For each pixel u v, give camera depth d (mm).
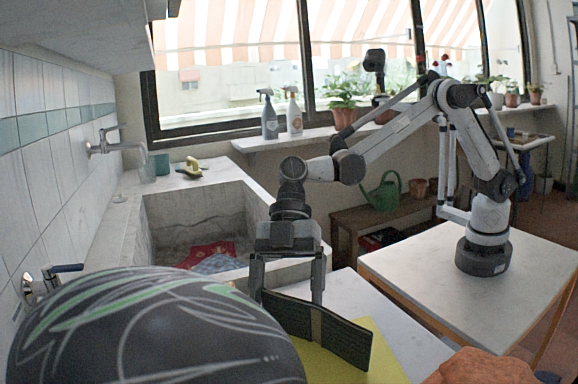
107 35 586
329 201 2112
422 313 588
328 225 2138
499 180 605
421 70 2294
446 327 519
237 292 258
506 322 455
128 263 671
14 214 355
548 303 456
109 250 732
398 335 441
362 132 1818
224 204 1316
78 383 116
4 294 264
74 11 322
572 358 795
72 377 117
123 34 612
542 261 601
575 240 1739
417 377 343
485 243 626
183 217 1262
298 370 216
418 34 2244
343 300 560
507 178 598
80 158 795
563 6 2345
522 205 2613
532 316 439
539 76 2931
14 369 115
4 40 328
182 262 1136
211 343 174
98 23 410
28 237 387
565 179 2720
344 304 548
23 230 375
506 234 613
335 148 614
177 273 243
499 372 257
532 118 2994
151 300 186
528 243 702
